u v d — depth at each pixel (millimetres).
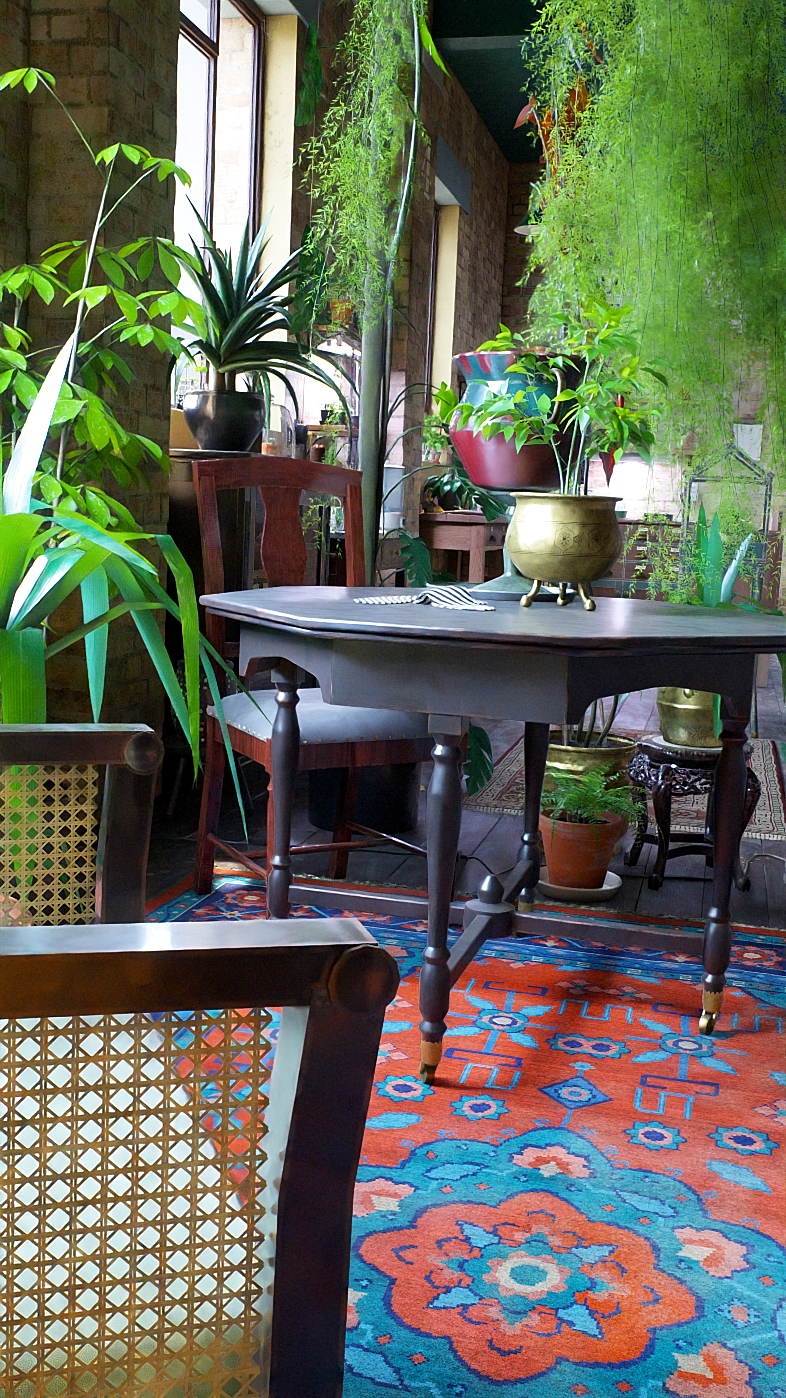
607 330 2266
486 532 7309
